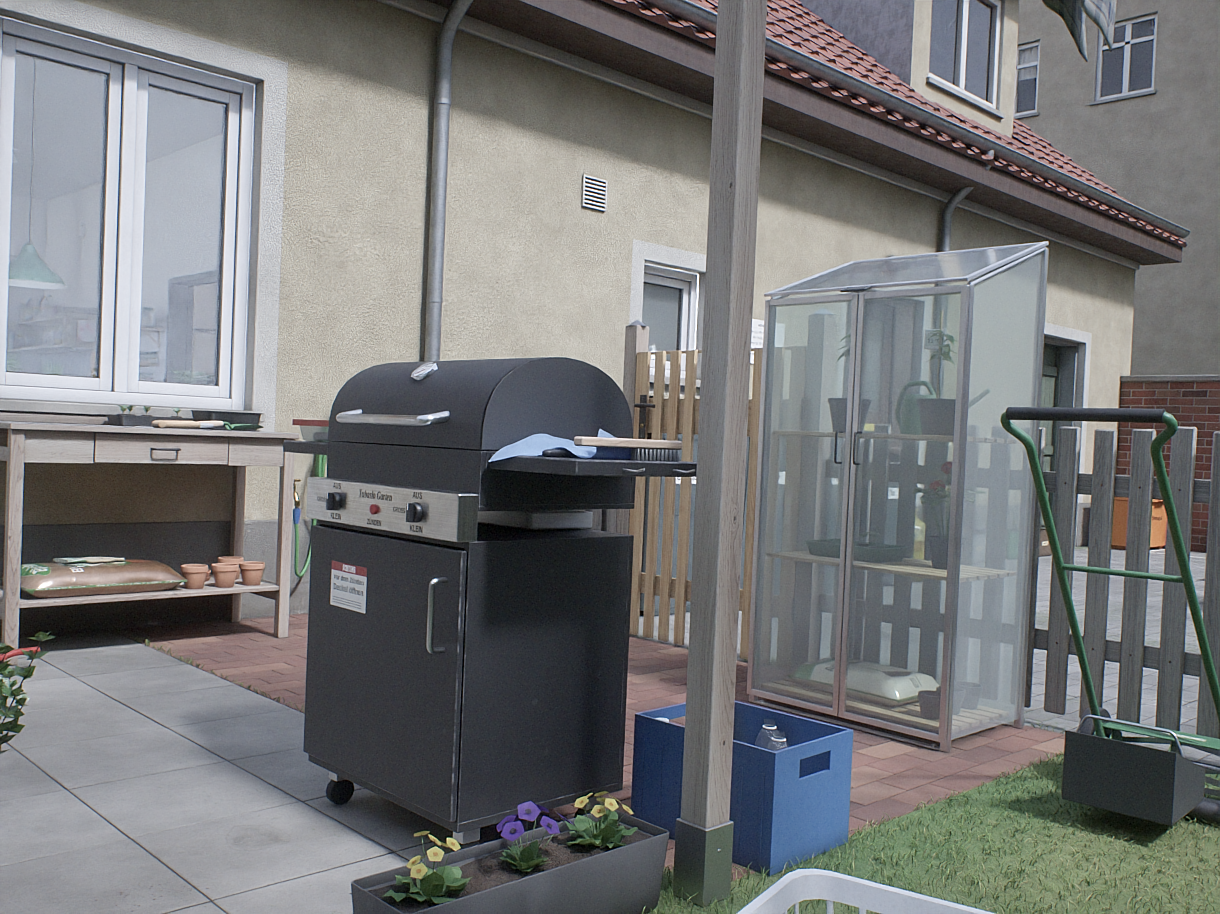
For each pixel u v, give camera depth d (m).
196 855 2.269
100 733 3.115
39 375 4.509
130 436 4.155
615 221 6.550
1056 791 2.967
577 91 6.295
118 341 4.700
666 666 4.380
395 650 2.320
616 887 2.014
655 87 6.688
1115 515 11.099
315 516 2.543
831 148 7.931
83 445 4.042
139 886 2.107
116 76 4.662
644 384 4.988
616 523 5.153
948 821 2.687
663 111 6.788
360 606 2.422
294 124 5.103
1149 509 3.437
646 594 4.959
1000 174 8.961
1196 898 2.278
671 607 5.705
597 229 6.453
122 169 4.678
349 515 2.435
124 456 4.144
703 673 2.139
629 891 2.040
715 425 2.126
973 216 9.486
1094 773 2.644
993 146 8.746
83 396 4.612
